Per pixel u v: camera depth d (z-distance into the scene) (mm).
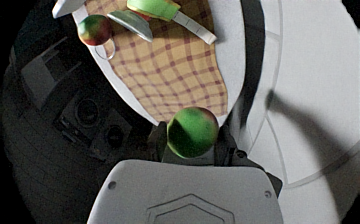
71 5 66
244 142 648
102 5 120
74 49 873
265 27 181
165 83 281
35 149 450
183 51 216
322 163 70
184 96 309
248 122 524
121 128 1801
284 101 191
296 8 62
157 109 358
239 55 209
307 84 108
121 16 96
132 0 92
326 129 72
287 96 176
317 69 78
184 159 1184
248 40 312
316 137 94
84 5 100
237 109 796
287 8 81
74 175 1038
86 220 786
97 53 203
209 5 140
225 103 316
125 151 2199
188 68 245
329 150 61
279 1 88
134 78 272
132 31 173
